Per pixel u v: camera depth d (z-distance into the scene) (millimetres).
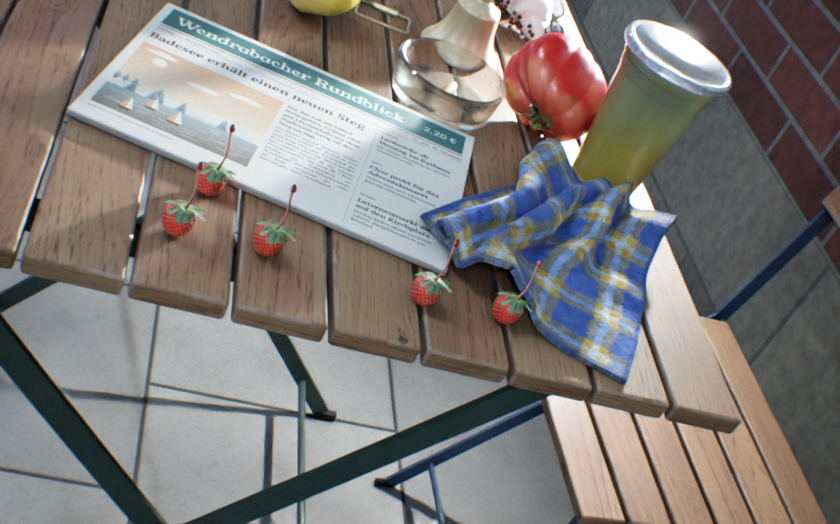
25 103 680
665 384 732
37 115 675
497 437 1711
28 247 582
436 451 1631
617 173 879
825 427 1472
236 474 1440
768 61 1824
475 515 1560
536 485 1661
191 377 1544
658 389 719
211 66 797
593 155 884
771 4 1854
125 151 684
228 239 658
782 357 1600
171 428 1456
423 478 1576
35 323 1499
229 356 1608
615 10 2458
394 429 1631
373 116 837
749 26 1906
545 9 1077
